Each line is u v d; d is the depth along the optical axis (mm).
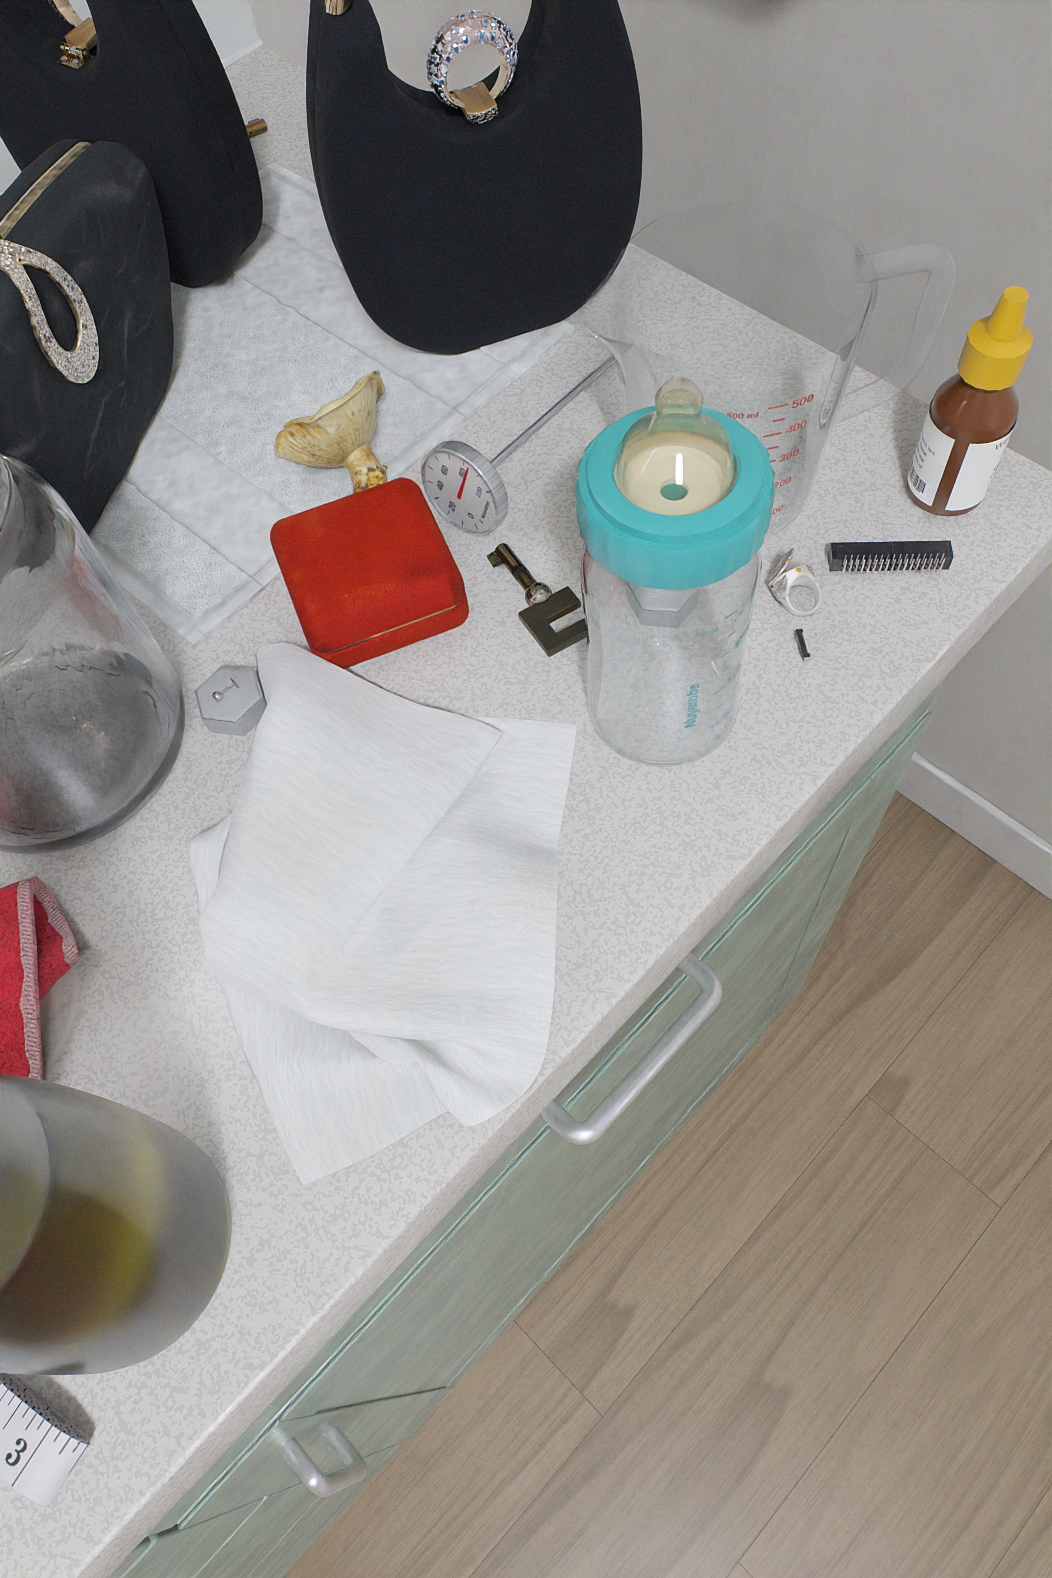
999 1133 1217
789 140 878
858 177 856
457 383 537
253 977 383
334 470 516
